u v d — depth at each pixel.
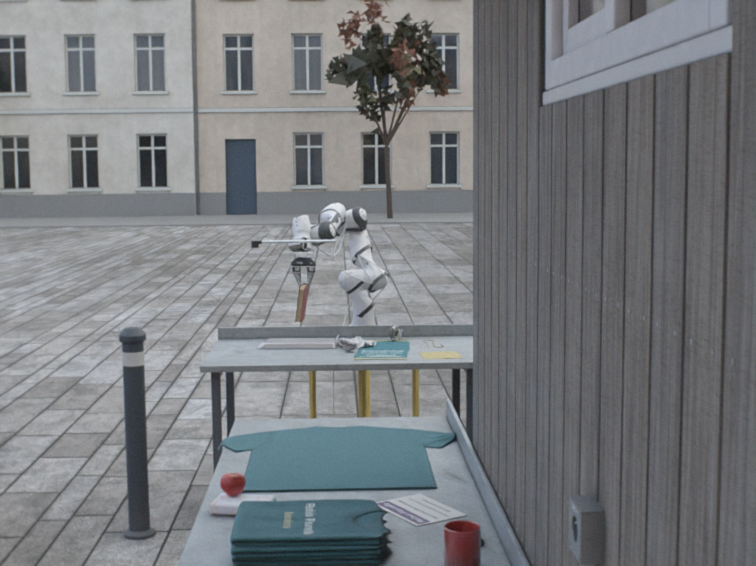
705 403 1.123
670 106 1.229
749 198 0.995
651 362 1.318
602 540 1.565
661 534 1.282
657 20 1.292
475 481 2.935
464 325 5.466
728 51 1.061
